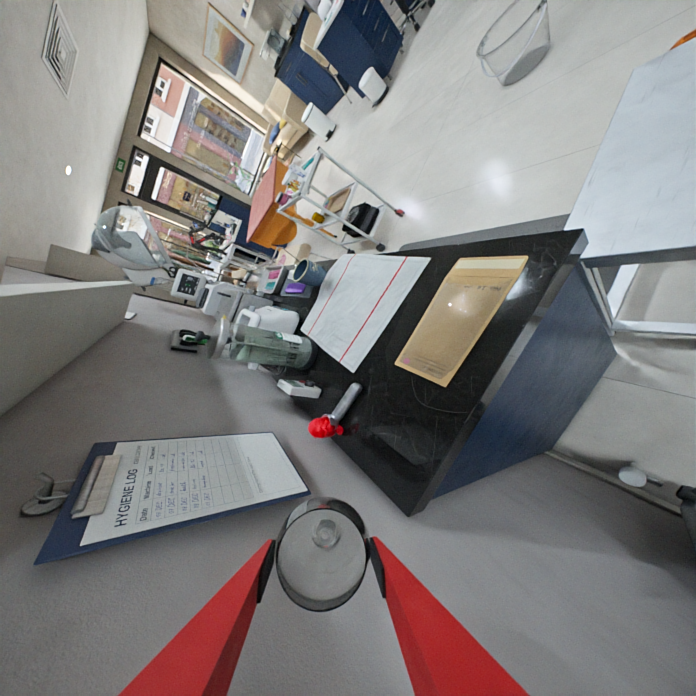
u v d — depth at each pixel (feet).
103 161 12.042
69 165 9.342
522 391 1.321
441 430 1.041
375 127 8.353
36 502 0.724
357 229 5.571
